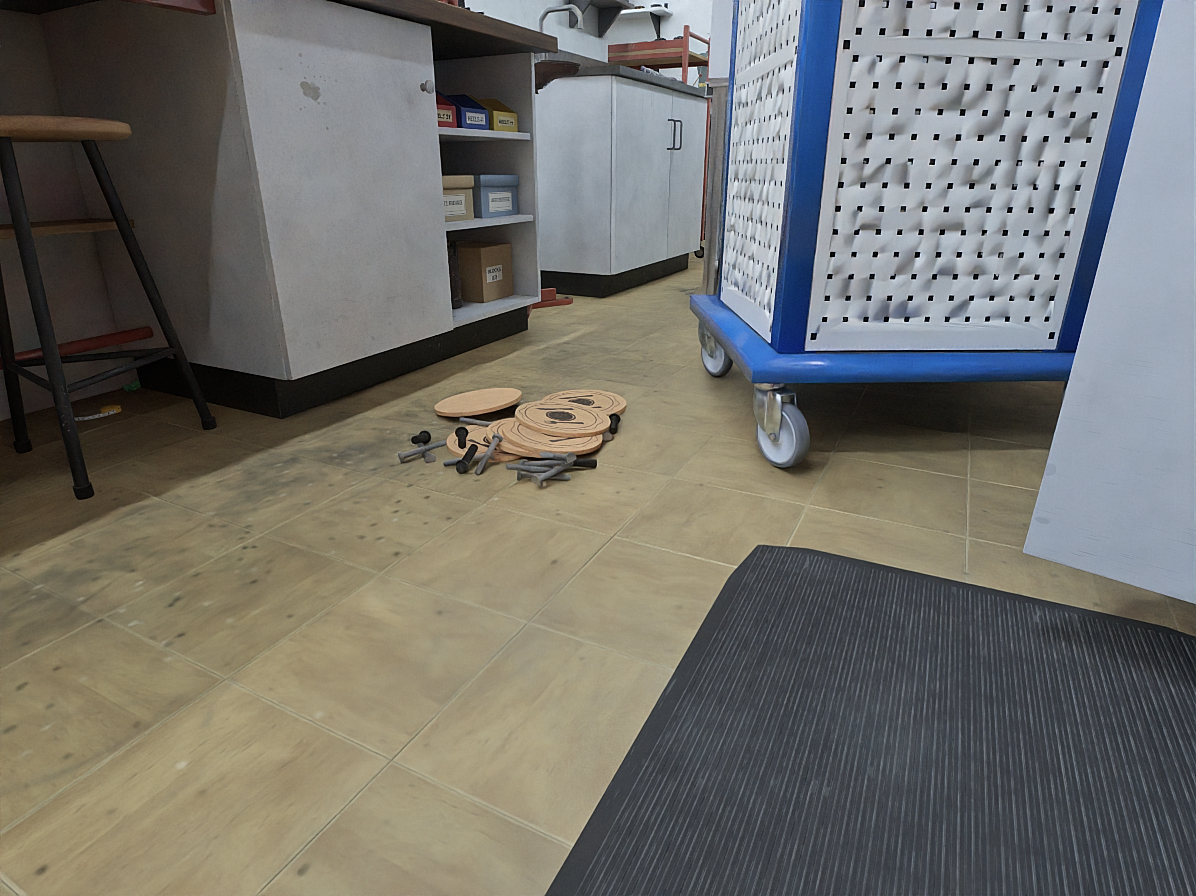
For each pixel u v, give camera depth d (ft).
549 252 9.713
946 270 3.965
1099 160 3.760
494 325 7.153
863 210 3.823
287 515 3.615
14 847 1.819
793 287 3.964
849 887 1.713
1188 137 1.868
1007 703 2.307
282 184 4.406
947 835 1.846
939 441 4.595
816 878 1.740
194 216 4.635
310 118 4.502
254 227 4.402
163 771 2.066
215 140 4.302
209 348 5.050
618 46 11.955
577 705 2.338
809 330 4.073
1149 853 1.785
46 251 5.049
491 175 6.668
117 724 2.241
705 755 2.111
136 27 4.290
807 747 2.142
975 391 5.630
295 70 4.339
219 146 4.303
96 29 4.467
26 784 2.012
